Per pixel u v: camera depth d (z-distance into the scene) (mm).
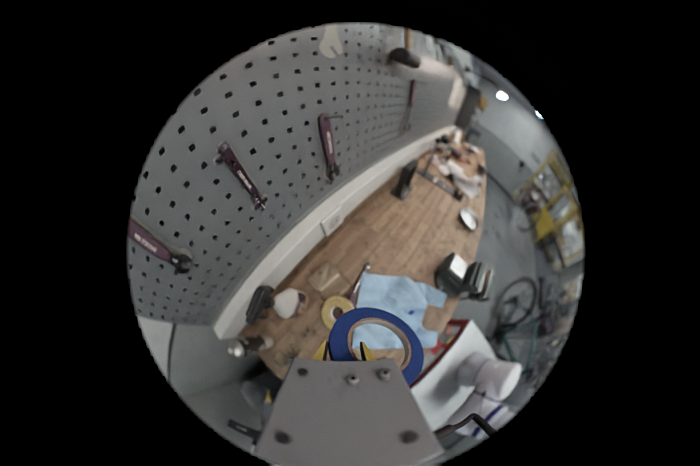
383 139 390
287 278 489
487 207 1912
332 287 496
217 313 243
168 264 82
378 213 629
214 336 264
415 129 492
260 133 130
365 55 79
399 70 144
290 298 354
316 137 220
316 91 128
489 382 175
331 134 226
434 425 223
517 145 1029
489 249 1556
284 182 244
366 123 280
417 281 512
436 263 540
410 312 453
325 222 397
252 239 261
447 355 408
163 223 61
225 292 250
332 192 427
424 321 451
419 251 560
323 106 166
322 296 486
